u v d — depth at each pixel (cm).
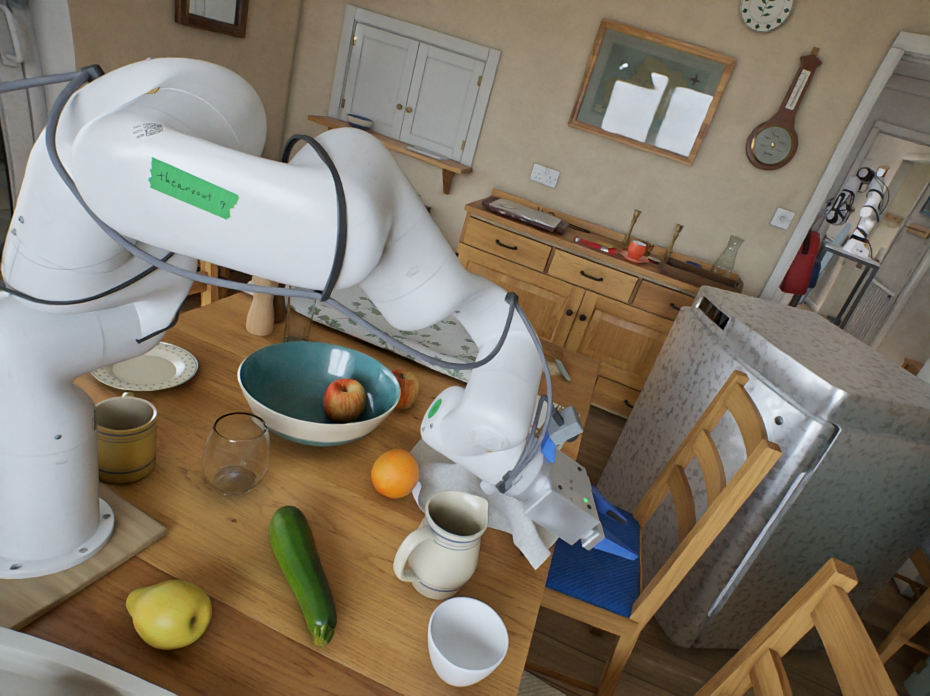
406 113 310.0
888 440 142.9
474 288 49.6
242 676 59.0
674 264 275.3
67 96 39.9
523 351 58.2
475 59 292.7
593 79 277.7
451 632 69.2
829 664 187.8
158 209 34.3
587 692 153.3
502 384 54.5
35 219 42.4
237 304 131.9
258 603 67.0
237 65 277.5
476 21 284.3
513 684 67.4
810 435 139.1
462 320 60.1
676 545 174.3
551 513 63.2
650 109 275.3
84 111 40.6
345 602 70.7
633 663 166.1
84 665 52.9
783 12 247.5
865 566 167.8
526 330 59.5
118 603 61.9
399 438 103.9
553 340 281.5
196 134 35.4
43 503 58.5
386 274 44.2
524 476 62.2
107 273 47.5
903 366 327.8
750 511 151.4
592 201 298.5
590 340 276.4
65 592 60.2
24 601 58.5
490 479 62.6
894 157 668.1
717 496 115.9
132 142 32.4
